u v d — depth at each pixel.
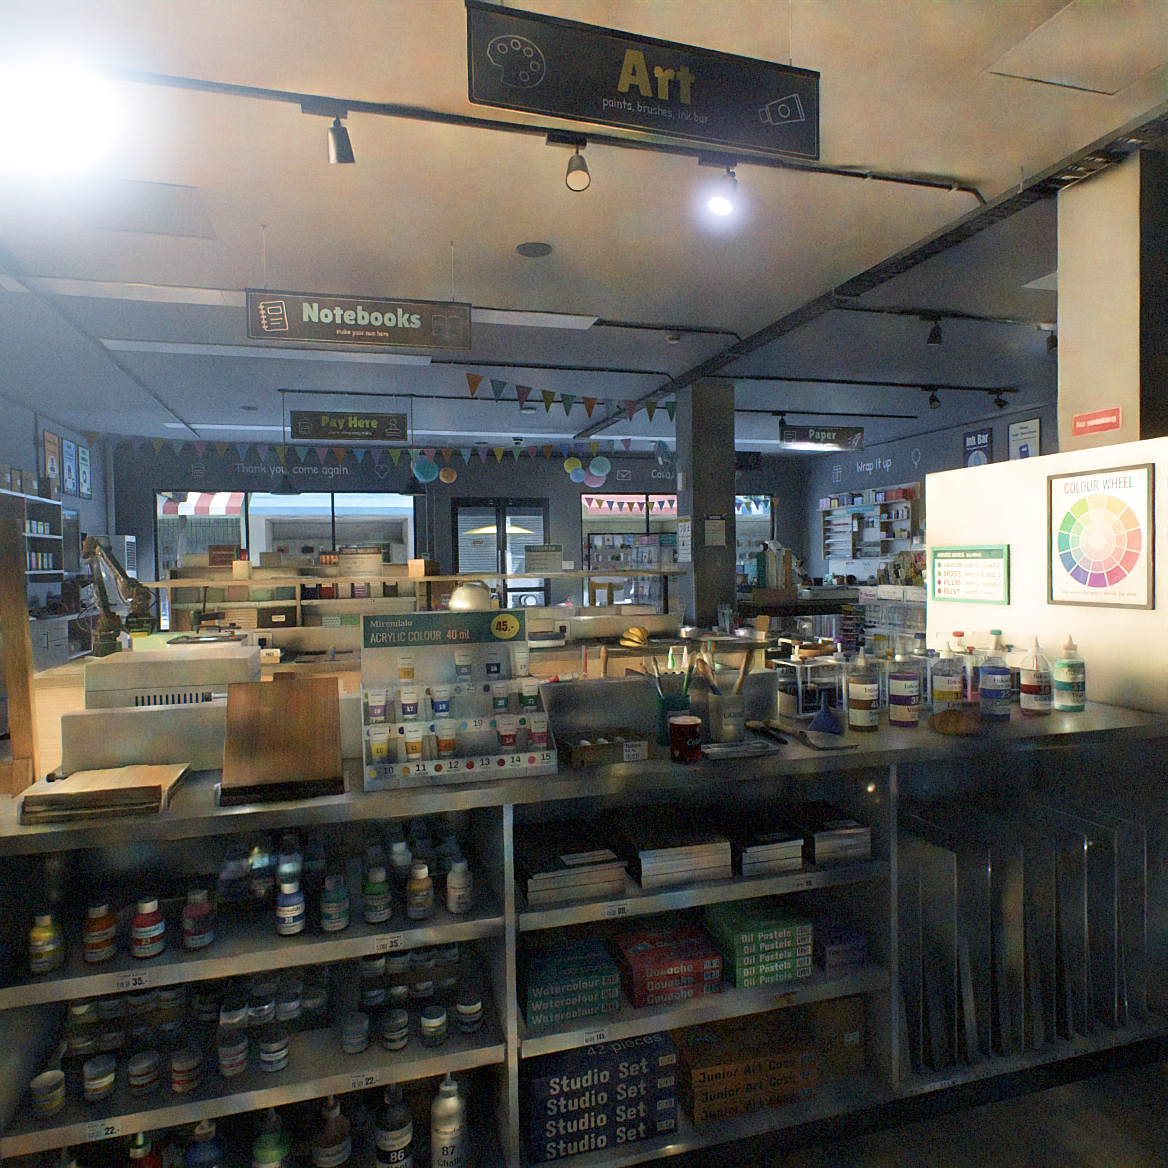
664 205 3.787
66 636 7.394
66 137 3.098
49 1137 1.343
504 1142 1.630
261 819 1.399
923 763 2.348
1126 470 2.161
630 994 1.702
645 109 2.086
